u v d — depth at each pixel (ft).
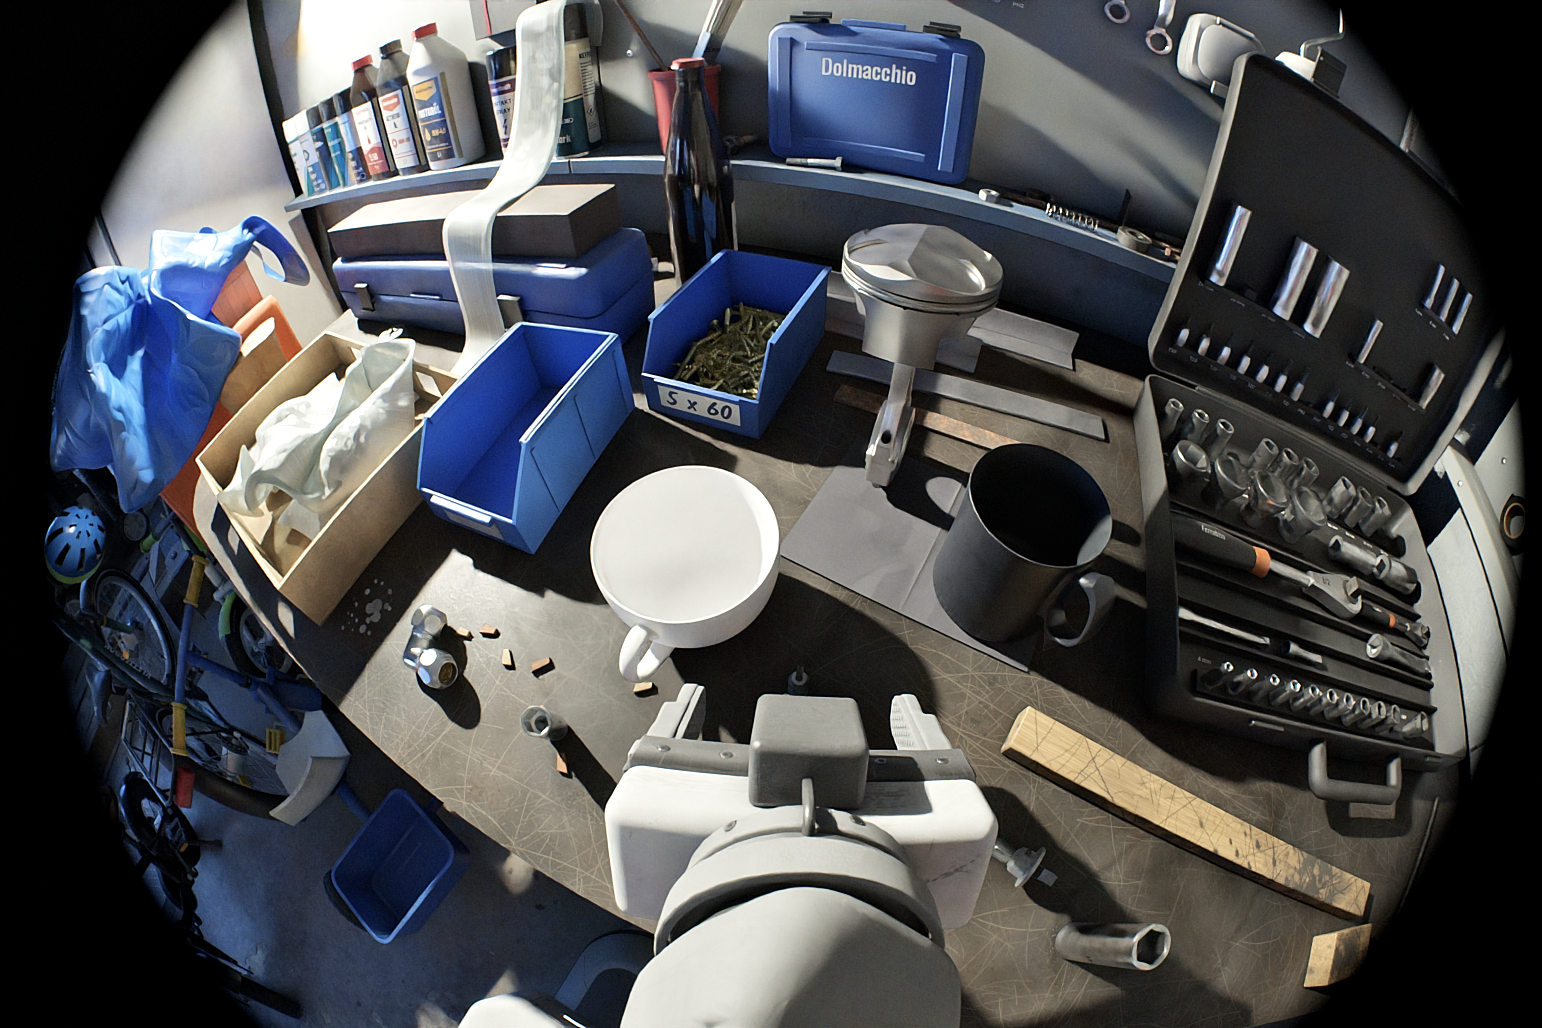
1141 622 1.043
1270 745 0.811
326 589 1.004
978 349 1.583
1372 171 0.648
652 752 0.526
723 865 0.330
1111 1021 0.516
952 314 0.832
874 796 0.460
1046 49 1.112
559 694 0.959
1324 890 0.514
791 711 0.502
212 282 1.498
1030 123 1.324
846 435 1.399
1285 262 1.019
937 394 1.499
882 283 0.827
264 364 1.782
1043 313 1.841
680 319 1.452
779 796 0.434
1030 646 1.018
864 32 1.167
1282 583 1.061
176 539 3.603
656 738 0.559
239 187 2.064
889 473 1.191
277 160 2.274
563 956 2.487
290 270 2.095
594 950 2.048
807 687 0.939
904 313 0.843
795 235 2.099
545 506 1.165
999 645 1.023
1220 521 1.192
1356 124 0.587
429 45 1.467
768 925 0.253
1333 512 1.170
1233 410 1.306
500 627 1.043
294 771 2.344
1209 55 0.770
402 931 1.958
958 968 0.639
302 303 3.093
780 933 0.247
